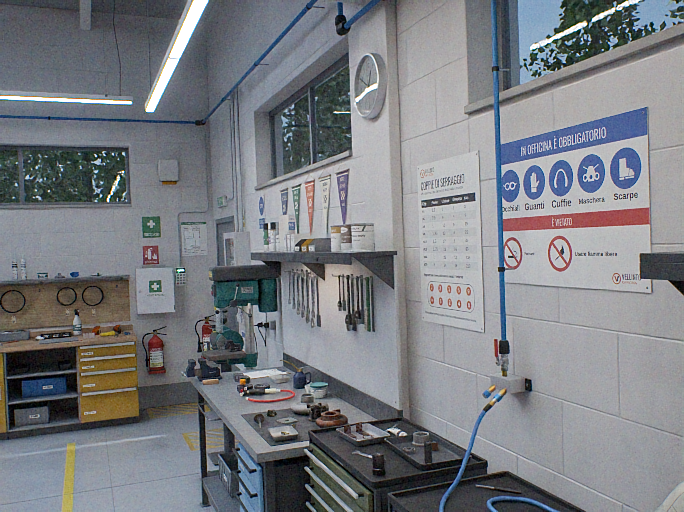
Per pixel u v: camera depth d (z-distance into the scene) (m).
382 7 3.113
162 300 7.348
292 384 4.182
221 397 3.892
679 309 1.699
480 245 2.531
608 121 1.893
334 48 3.954
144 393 7.435
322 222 4.201
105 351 6.656
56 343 6.475
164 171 7.422
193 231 7.613
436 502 2.055
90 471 5.372
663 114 1.719
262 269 5.020
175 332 7.554
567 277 2.082
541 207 2.185
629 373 1.866
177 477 5.157
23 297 6.935
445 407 2.843
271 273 5.046
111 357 6.650
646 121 1.766
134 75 7.362
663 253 1.359
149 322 7.448
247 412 3.519
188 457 5.641
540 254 2.200
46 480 5.197
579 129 2.004
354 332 3.530
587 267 1.997
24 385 6.549
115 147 7.425
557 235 2.117
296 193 4.664
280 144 5.816
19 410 6.477
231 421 3.349
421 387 3.041
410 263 3.090
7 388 6.384
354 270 3.493
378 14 3.157
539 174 2.187
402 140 3.113
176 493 4.821
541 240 2.192
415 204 3.019
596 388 1.990
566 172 2.066
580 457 2.069
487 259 2.499
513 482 2.199
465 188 2.612
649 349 1.796
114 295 7.293
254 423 3.284
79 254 7.171
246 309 5.050
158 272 7.329
